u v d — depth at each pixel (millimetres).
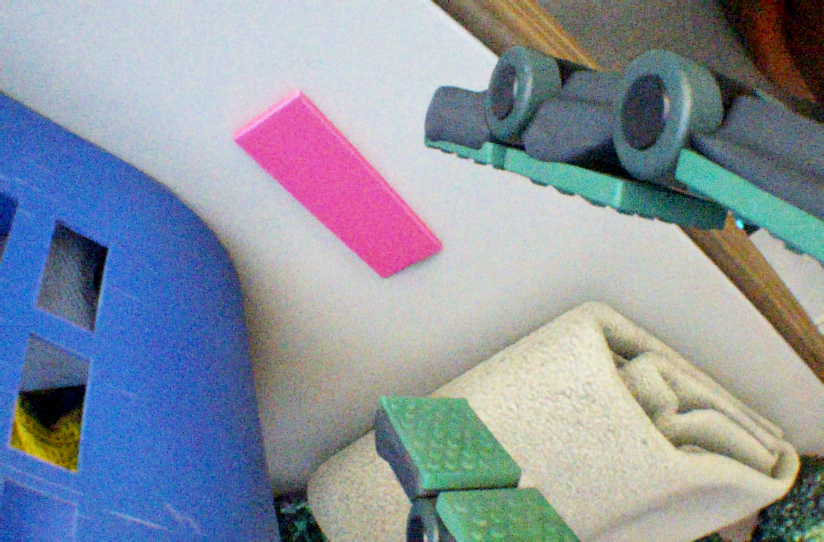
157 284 209
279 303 300
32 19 180
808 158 66
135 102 211
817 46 909
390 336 326
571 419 298
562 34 234
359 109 223
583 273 299
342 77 213
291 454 423
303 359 337
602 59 1332
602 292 312
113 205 211
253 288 291
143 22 189
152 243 217
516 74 117
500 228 273
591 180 96
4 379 149
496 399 315
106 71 200
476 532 121
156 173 236
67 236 212
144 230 217
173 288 215
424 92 220
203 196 247
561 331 300
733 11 1101
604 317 307
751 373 393
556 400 298
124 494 159
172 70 203
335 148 230
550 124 109
